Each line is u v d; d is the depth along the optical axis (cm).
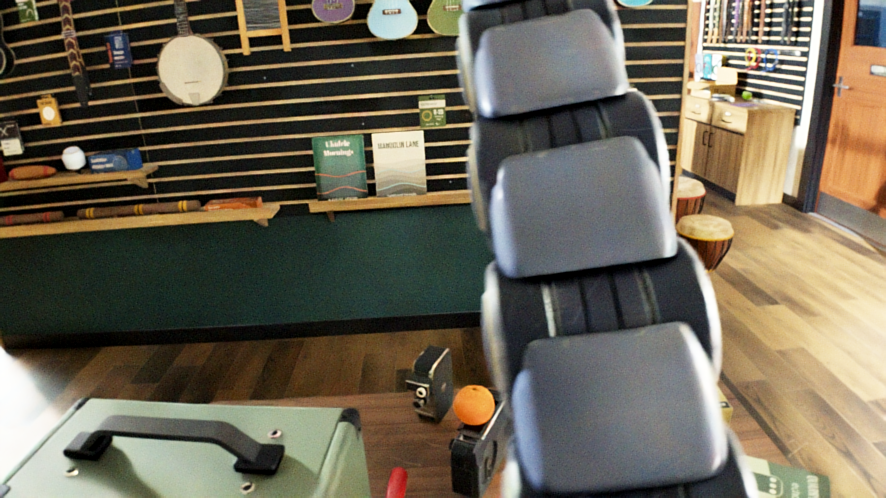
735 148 420.0
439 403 90.9
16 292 261.3
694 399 12.9
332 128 231.1
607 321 14.1
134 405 54.6
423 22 215.5
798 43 383.5
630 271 14.6
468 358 243.8
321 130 231.4
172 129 231.5
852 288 278.0
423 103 222.7
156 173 237.4
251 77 222.6
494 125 17.3
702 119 469.8
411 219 249.1
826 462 165.5
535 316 14.5
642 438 12.9
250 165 236.7
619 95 17.0
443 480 79.8
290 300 264.2
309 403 99.5
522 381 14.2
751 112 397.0
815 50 367.5
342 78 224.7
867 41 498.5
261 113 228.3
